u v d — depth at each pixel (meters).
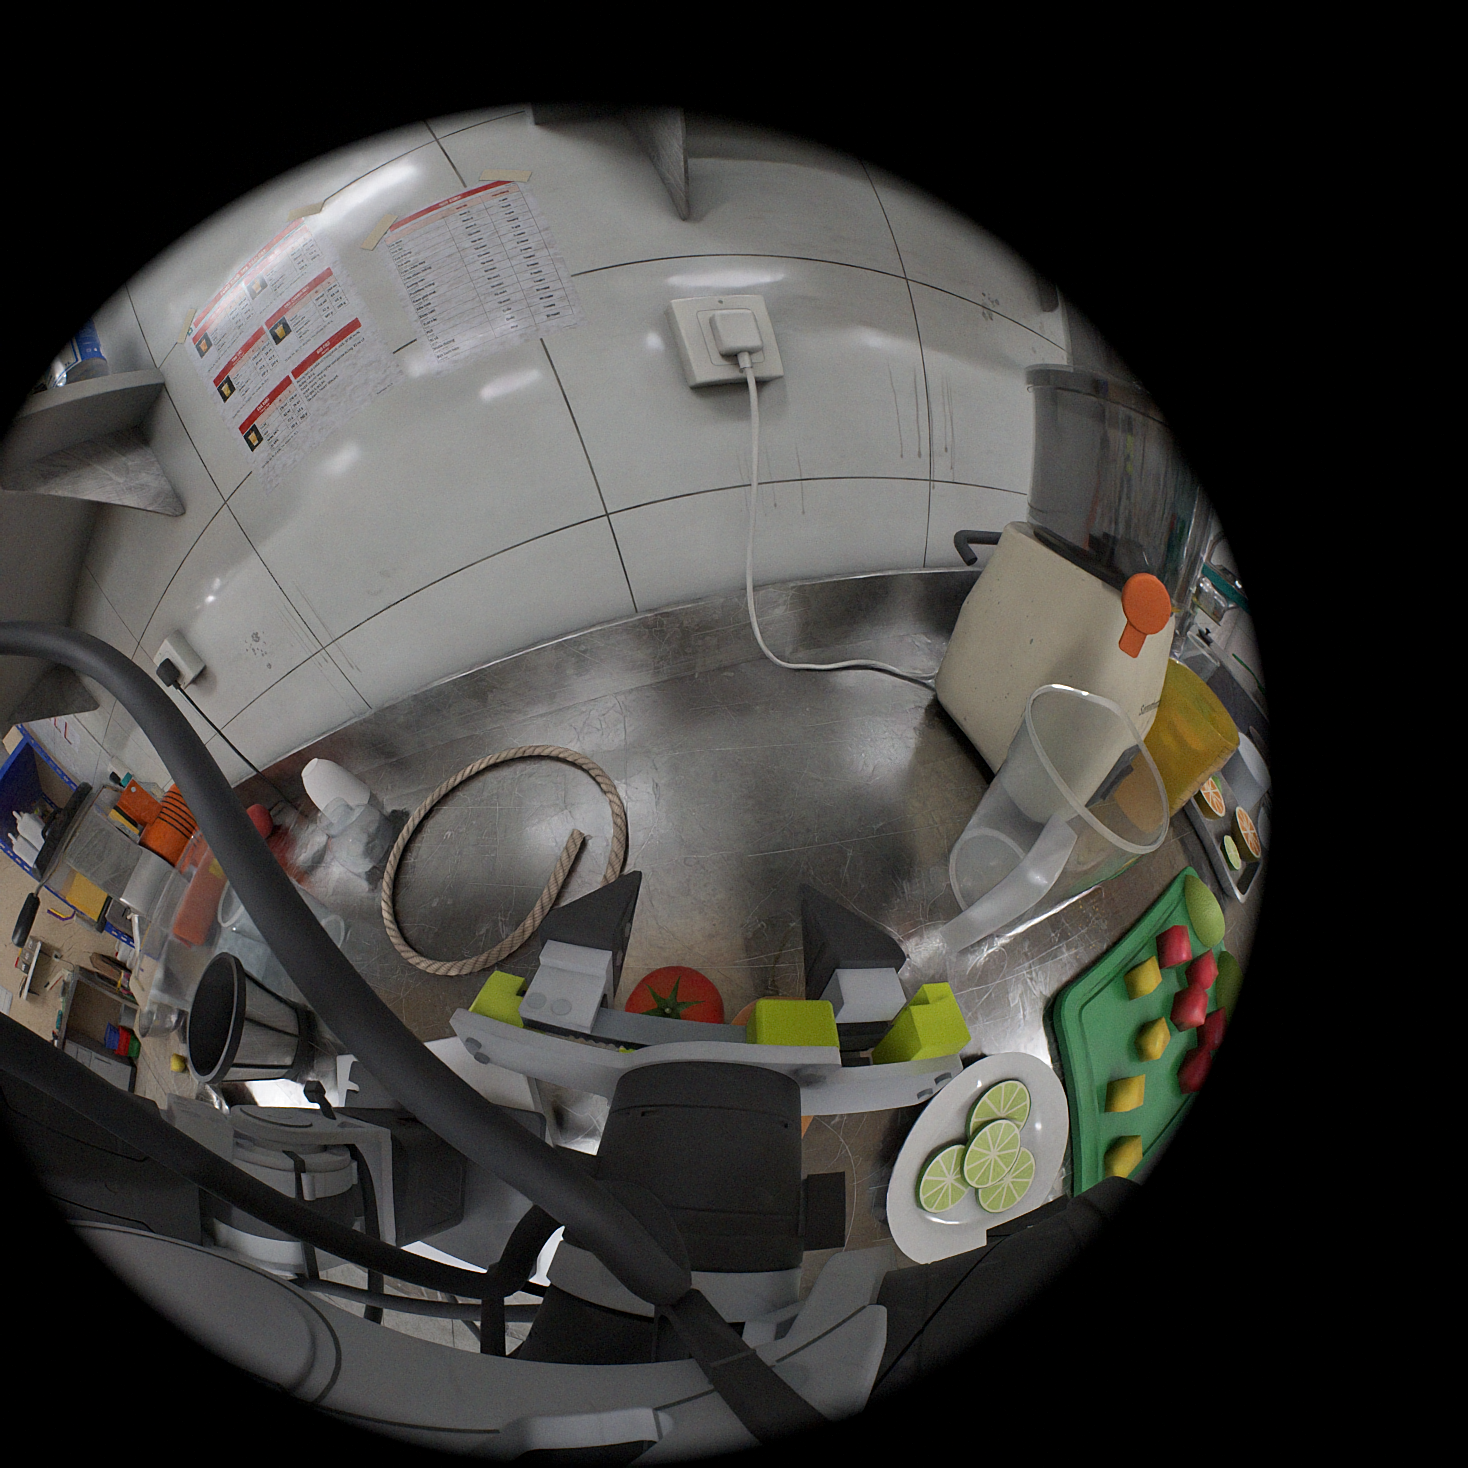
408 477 0.262
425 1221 0.101
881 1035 0.080
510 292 0.128
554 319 0.155
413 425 0.222
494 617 0.394
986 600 0.166
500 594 0.373
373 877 0.377
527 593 0.374
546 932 0.118
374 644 0.406
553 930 0.118
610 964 0.112
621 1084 0.079
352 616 0.373
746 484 0.274
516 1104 0.182
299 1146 0.078
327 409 0.185
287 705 0.465
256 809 0.518
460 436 0.239
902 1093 0.062
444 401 0.209
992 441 0.143
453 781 0.423
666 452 0.258
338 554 0.311
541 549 0.336
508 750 0.420
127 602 0.252
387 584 0.349
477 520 0.307
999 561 0.140
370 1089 0.196
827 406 0.193
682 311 0.133
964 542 0.175
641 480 0.281
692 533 0.321
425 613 0.383
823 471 0.248
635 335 0.168
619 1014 0.098
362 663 0.425
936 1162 0.075
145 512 0.174
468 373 0.190
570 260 0.104
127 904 0.279
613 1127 0.066
